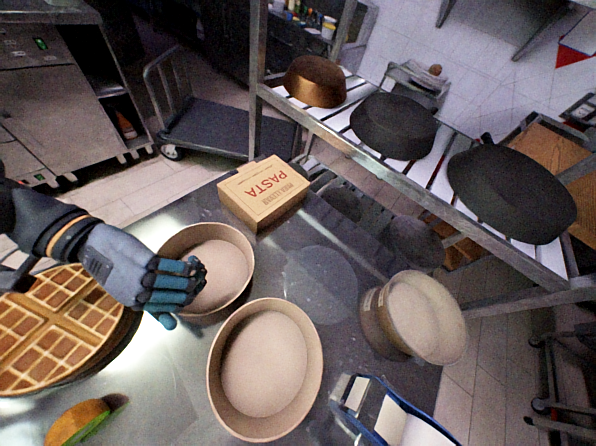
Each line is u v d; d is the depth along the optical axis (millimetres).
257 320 370
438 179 471
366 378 334
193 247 420
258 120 635
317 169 1047
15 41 824
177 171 1630
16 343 266
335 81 528
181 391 303
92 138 1218
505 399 1212
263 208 456
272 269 442
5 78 861
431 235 773
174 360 321
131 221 1314
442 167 508
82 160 1247
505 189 403
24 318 281
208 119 1640
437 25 1639
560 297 377
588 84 1393
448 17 1610
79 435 242
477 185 416
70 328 289
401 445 274
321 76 527
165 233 434
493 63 1600
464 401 1156
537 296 403
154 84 2248
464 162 455
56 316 294
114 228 238
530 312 1625
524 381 1299
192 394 303
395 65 1471
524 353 1410
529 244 408
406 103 522
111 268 218
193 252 414
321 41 1624
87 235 224
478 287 1650
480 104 1776
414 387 375
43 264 1076
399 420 293
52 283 311
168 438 274
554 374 1211
